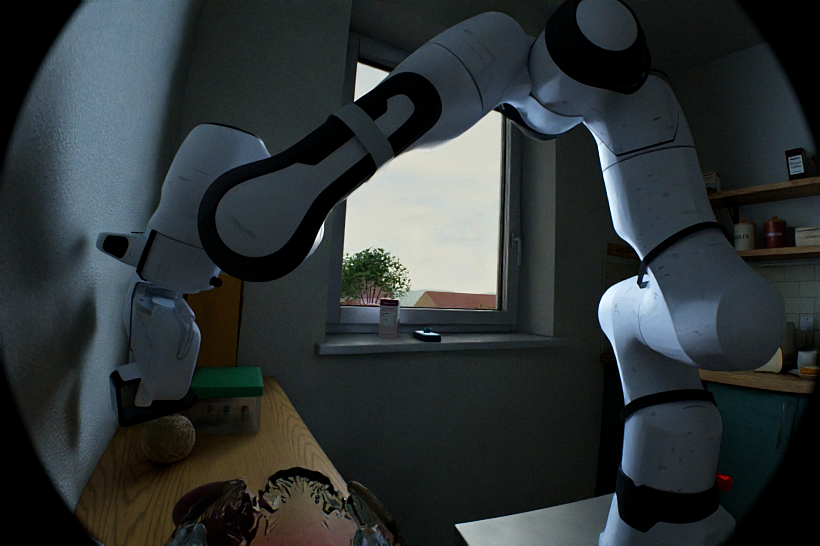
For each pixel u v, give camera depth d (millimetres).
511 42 389
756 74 1583
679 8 1478
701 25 1552
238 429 577
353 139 315
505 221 1744
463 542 486
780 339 293
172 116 808
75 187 310
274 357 1022
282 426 610
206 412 639
